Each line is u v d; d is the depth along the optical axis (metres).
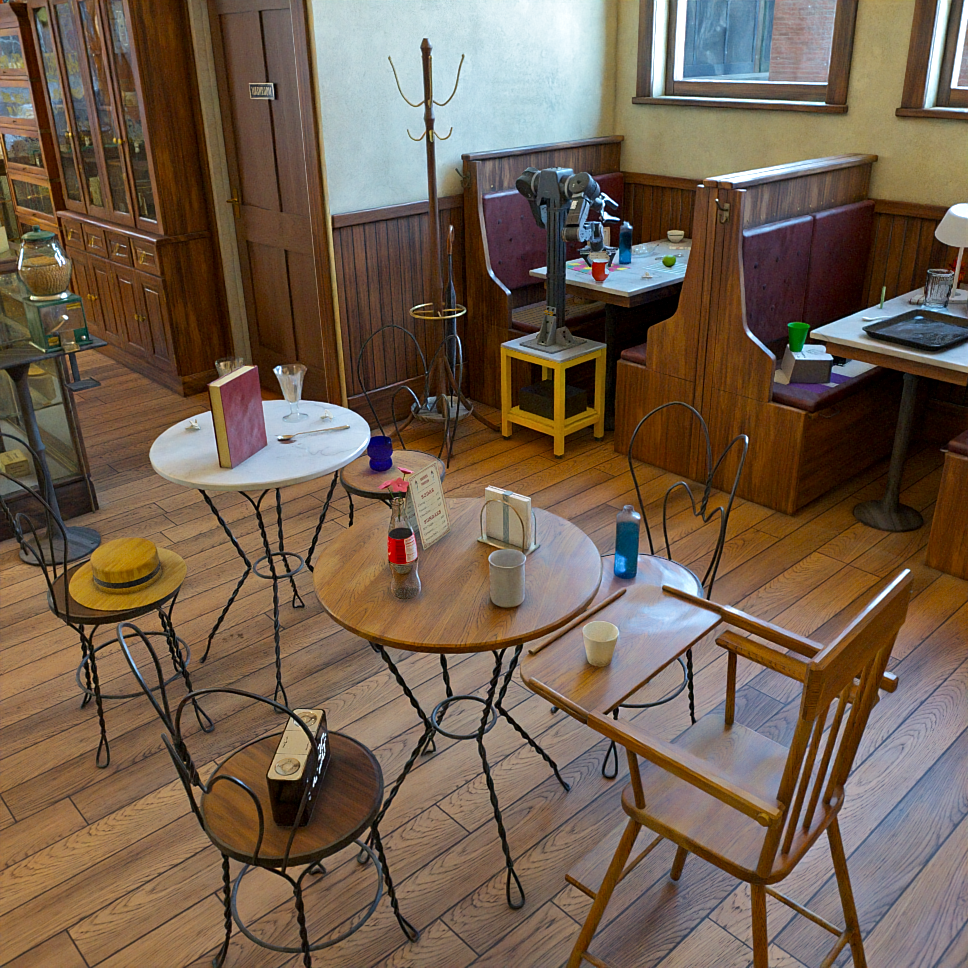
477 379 4.916
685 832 1.538
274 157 4.480
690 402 3.923
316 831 1.697
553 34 4.684
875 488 3.935
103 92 5.039
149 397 5.170
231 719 2.691
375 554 2.032
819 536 3.576
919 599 3.164
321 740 1.794
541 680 1.607
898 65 3.975
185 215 4.861
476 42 4.382
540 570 1.955
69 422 3.741
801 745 1.301
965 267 4.026
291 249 4.612
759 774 1.653
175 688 2.826
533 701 2.734
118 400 5.140
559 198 3.945
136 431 4.719
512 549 1.844
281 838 1.684
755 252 3.629
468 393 5.019
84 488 3.863
